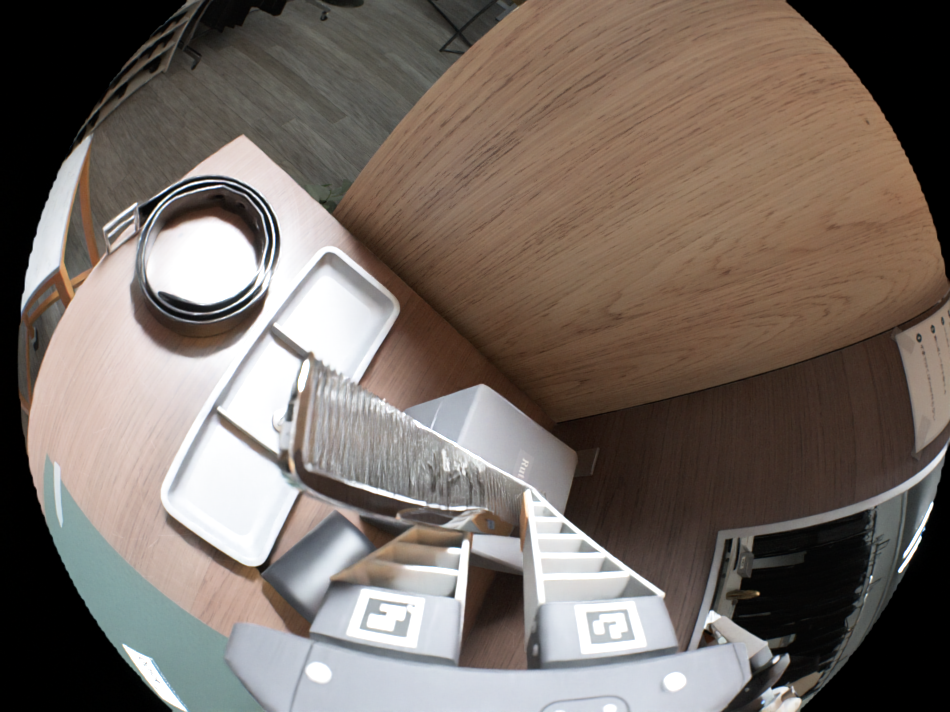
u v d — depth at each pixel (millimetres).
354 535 261
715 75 161
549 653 83
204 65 982
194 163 986
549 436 315
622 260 305
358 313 356
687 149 213
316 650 69
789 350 288
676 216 255
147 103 781
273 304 286
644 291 319
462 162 290
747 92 158
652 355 369
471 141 273
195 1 349
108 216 726
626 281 319
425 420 316
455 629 91
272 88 1237
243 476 255
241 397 270
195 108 977
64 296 272
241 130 1127
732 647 68
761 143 180
